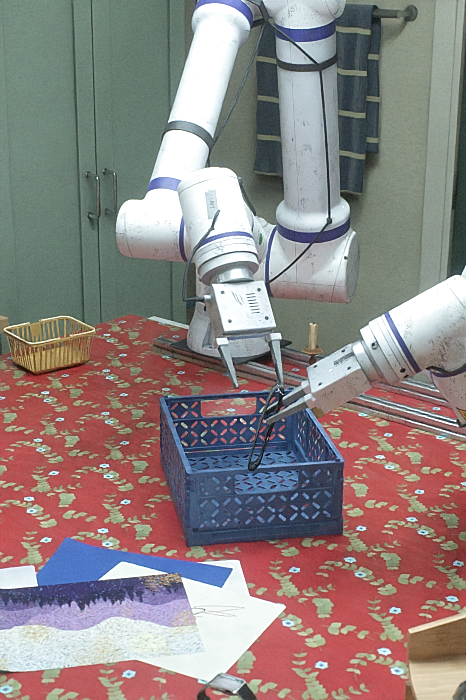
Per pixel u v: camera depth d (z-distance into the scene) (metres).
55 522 1.991
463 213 3.557
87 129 3.188
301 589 1.791
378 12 3.469
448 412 2.458
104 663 1.607
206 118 2.156
